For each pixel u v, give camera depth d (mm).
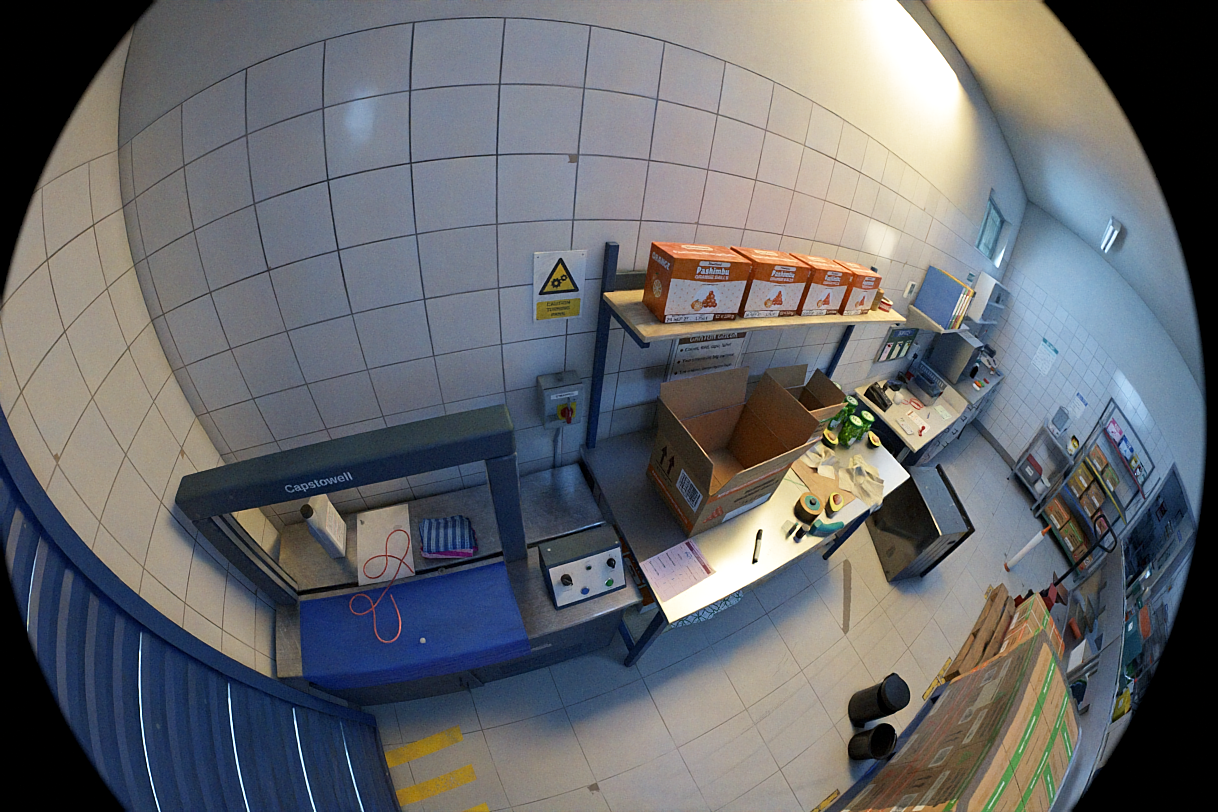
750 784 1118
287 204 560
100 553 212
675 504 1240
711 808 1042
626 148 804
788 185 1025
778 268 937
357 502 1220
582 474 1465
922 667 1439
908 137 983
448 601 1030
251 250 573
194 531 606
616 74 654
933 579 1913
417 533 1189
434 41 464
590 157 793
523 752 1232
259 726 496
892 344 2059
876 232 1320
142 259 370
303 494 658
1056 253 1677
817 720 1330
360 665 816
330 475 662
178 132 256
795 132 886
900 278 1635
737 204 1023
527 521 1284
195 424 700
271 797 345
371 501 1246
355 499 1208
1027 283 2268
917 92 807
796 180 1021
